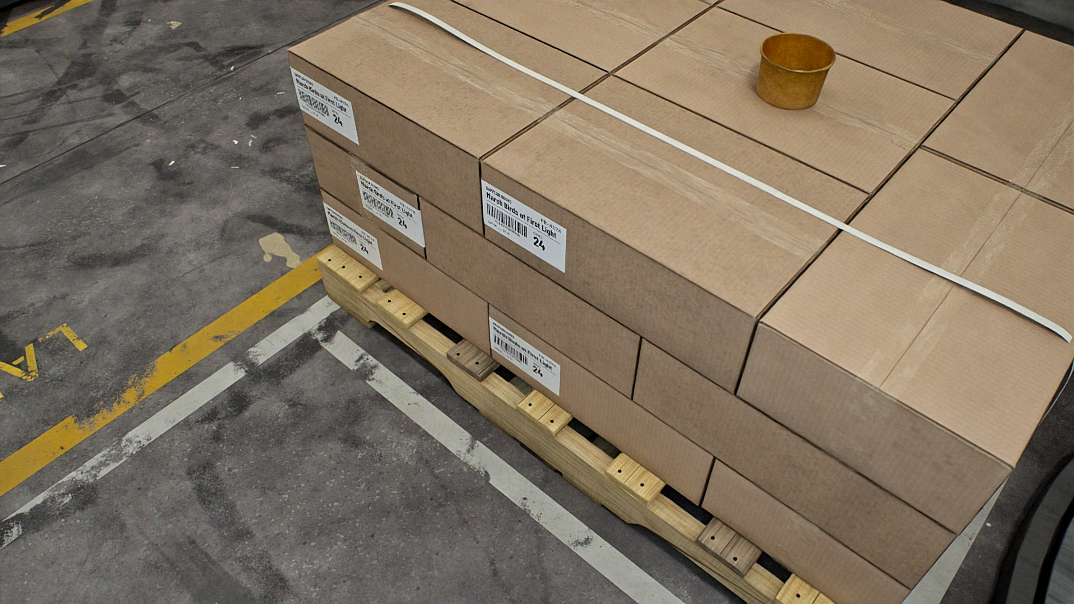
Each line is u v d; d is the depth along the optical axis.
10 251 1.873
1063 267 1.026
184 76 2.372
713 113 1.250
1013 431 0.858
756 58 1.358
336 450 1.515
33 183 2.040
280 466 1.491
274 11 2.633
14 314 1.741
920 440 0.894
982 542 1.392
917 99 1.279
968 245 1.052
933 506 0.937
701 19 1.446
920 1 1.497
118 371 1.637
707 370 1.084
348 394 1.601
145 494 1.450
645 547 1.386
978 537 1.398
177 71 2.391
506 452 1.513
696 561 1.307
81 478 1.471
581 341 1.257
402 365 1.651
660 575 1.353
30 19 2.601
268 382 1.620
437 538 1.396
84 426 1.547
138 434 1.535
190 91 2.319
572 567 1.362
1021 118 1.246
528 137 1.207
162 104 2.275
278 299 1.772
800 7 1.478
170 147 2.141
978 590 1.334
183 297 1.776
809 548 1.156
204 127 2.201
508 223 1.209
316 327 1.718
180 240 1.899
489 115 1.244
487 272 1.334
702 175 1.147
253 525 1.411
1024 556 1.305
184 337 1.699
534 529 1.408
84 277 1.816
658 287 1.055
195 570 1.355
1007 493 1.456
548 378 1.396
